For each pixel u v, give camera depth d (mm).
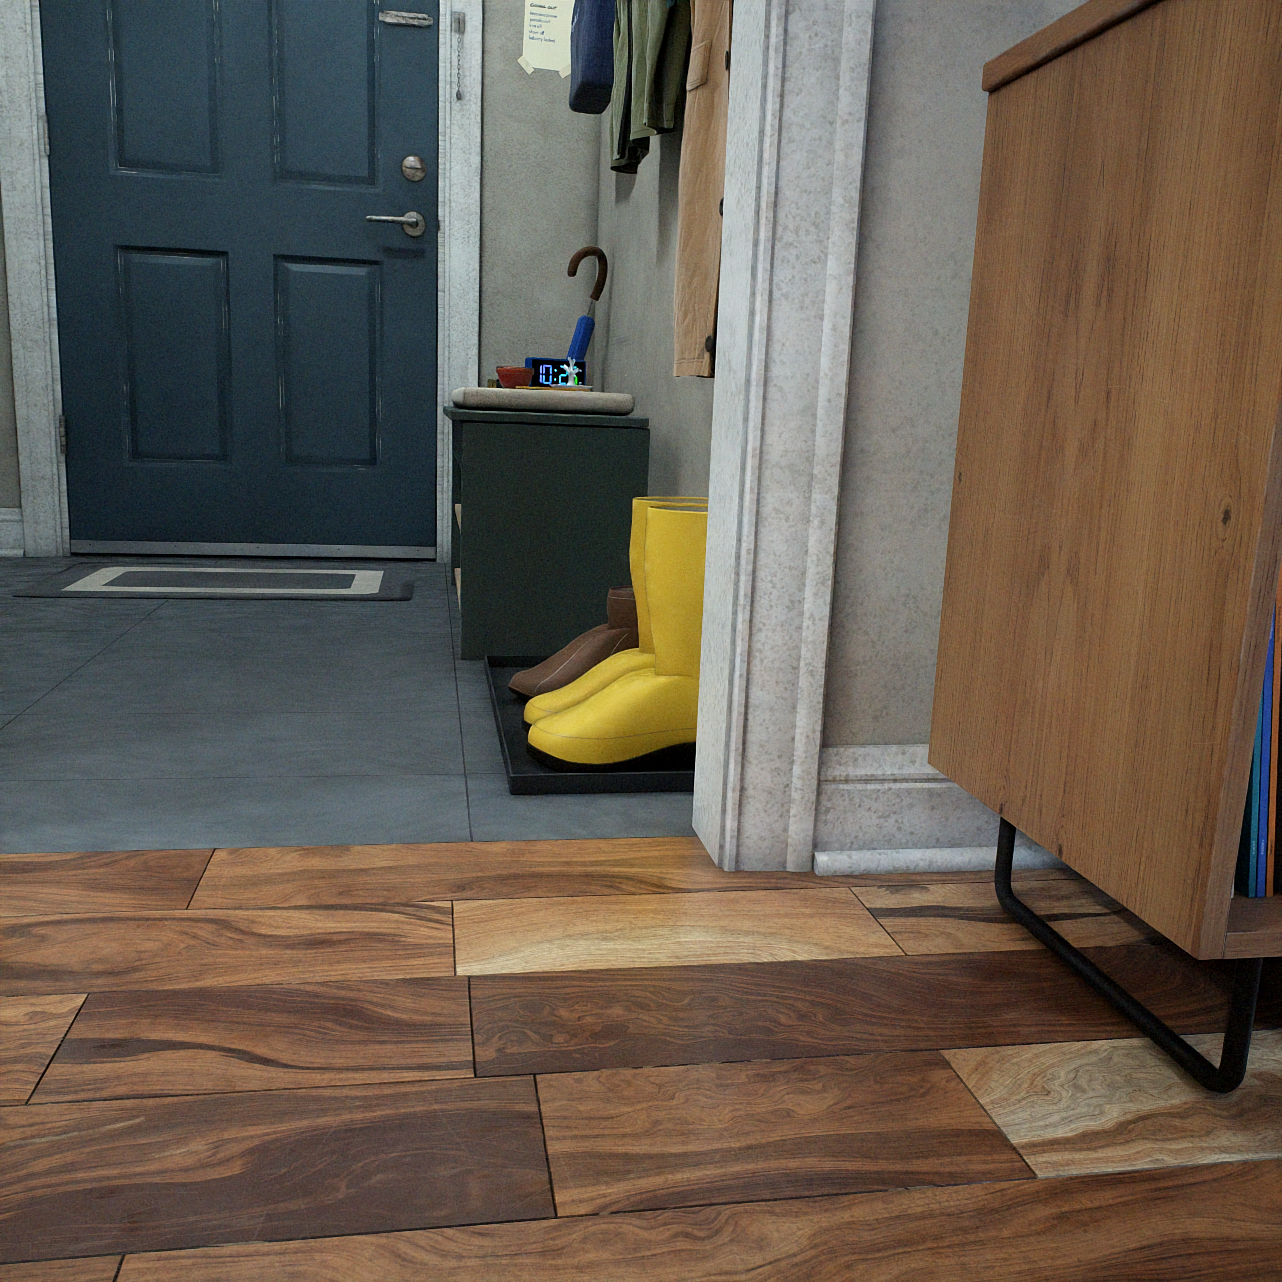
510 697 1855
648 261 2506
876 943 1050
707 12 1546
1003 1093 824
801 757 1183
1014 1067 857
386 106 3113
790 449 1120
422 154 3152
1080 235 882
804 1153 748
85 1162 711
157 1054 830
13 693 1774
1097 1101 819
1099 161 857
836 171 1074
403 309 3224
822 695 1172
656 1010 918
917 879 1200
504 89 3155
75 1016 876
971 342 1058
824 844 1210
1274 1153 768
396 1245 652
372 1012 898
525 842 1257
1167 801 776
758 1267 647
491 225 3219
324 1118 764
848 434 1141
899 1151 754
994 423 1015
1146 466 800
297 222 3133
